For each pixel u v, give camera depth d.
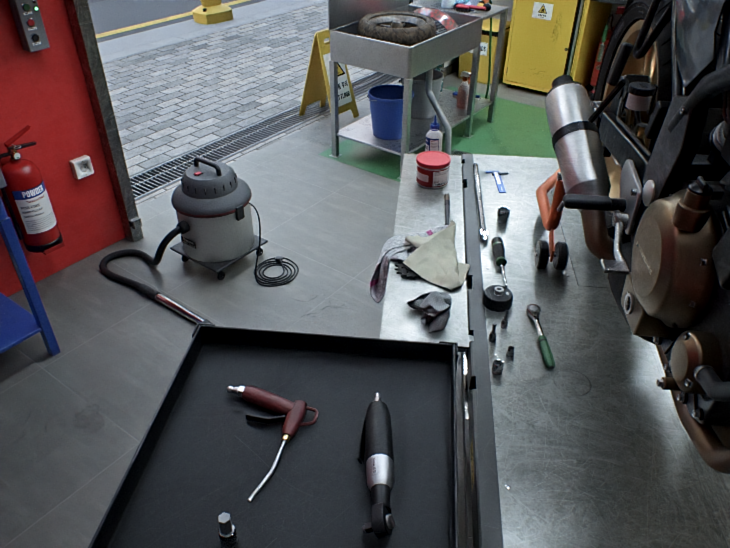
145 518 0.836
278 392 1.024
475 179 2.012
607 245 1.295
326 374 1.058
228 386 1.014
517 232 1.776
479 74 5.097
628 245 1.306
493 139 4.205
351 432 0.957
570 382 1.296
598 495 1.077
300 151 4.035
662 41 1.289
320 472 0.897
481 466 1.126
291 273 2.921
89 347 2.508
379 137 3.813
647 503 1.065
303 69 5.407
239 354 1.097
